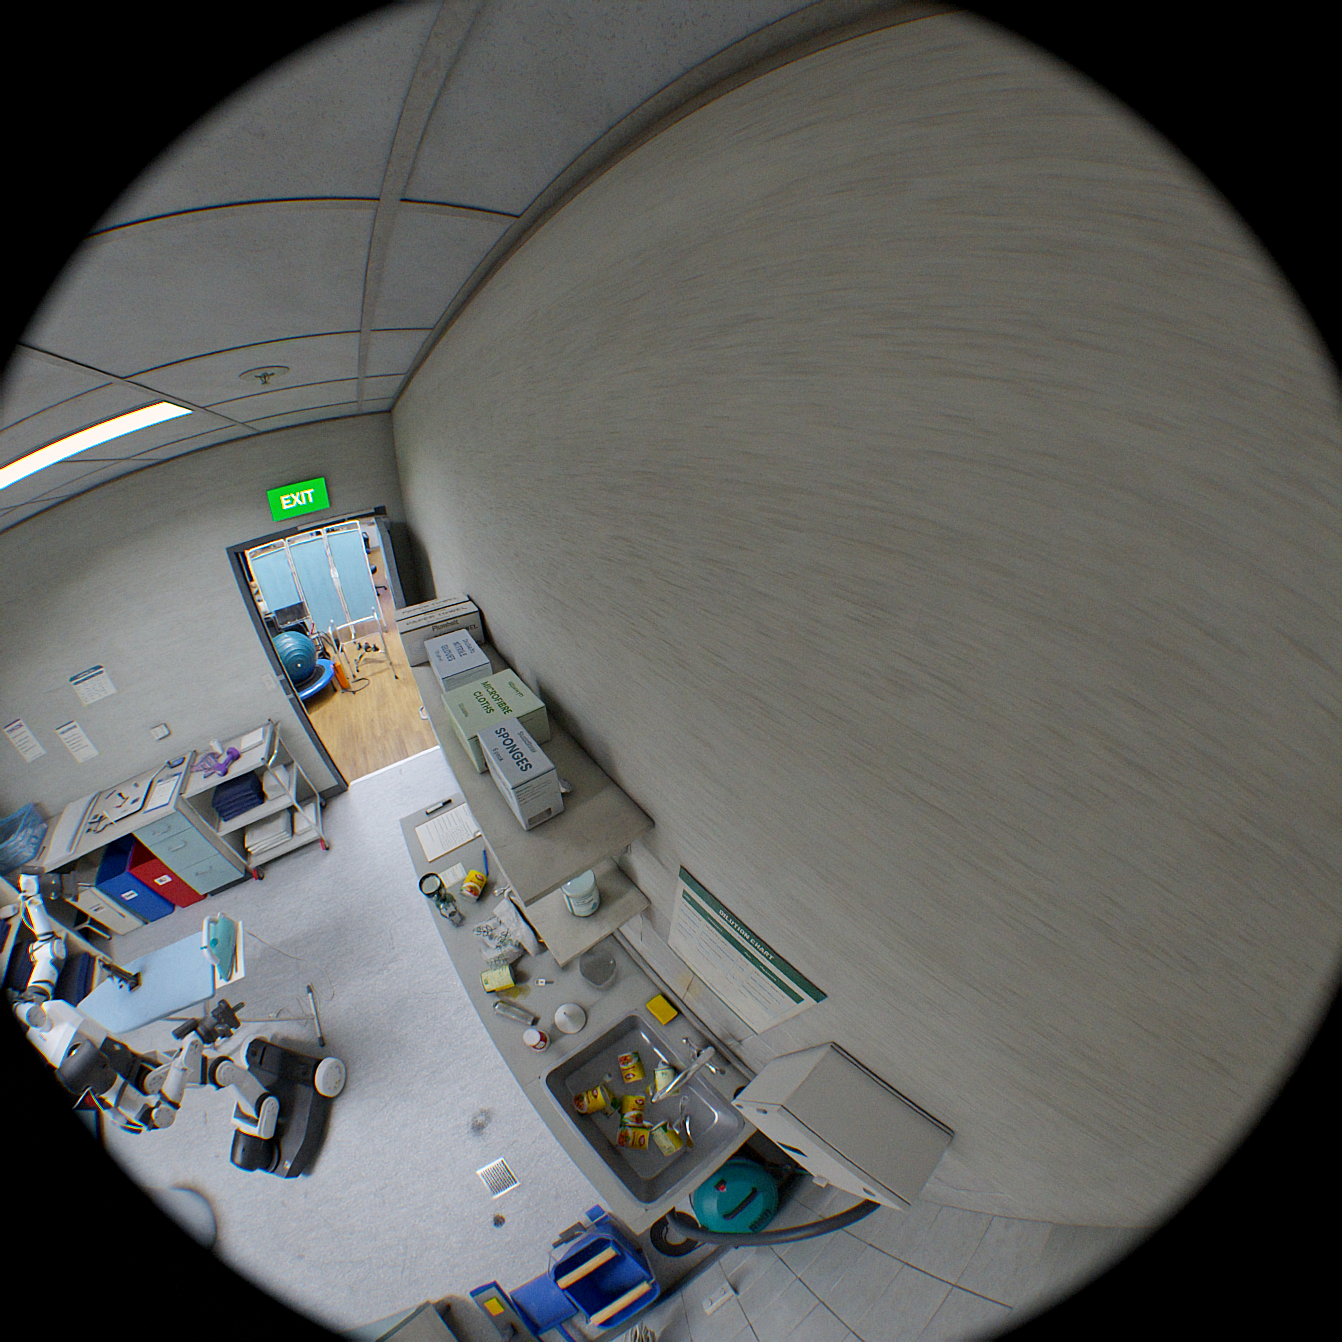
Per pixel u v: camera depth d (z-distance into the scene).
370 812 2.415
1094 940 0.149
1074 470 0.116
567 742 0.742
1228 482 0.059
